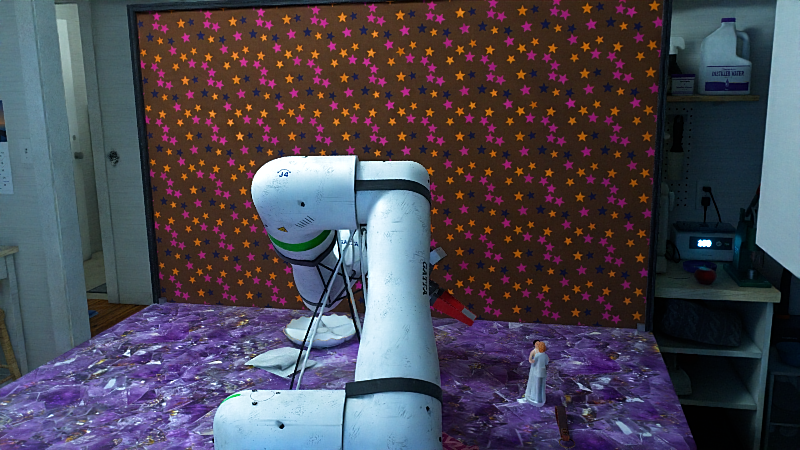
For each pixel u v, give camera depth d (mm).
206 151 2188
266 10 2056
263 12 2059
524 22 1908
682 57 2547
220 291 2277
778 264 2619
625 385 1641
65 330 3350
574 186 1967
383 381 944
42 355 3430
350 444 905
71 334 3364
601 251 1987
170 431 1458
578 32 1883
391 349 969
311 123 2096
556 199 1985
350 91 2050
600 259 1992
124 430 1465
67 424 1495
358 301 2179
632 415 1494
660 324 2237
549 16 1891
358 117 2061
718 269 2308
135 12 2141
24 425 1494
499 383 1663
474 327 2044
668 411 1510
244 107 2131
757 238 1429
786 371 2277
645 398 1573
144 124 2207
